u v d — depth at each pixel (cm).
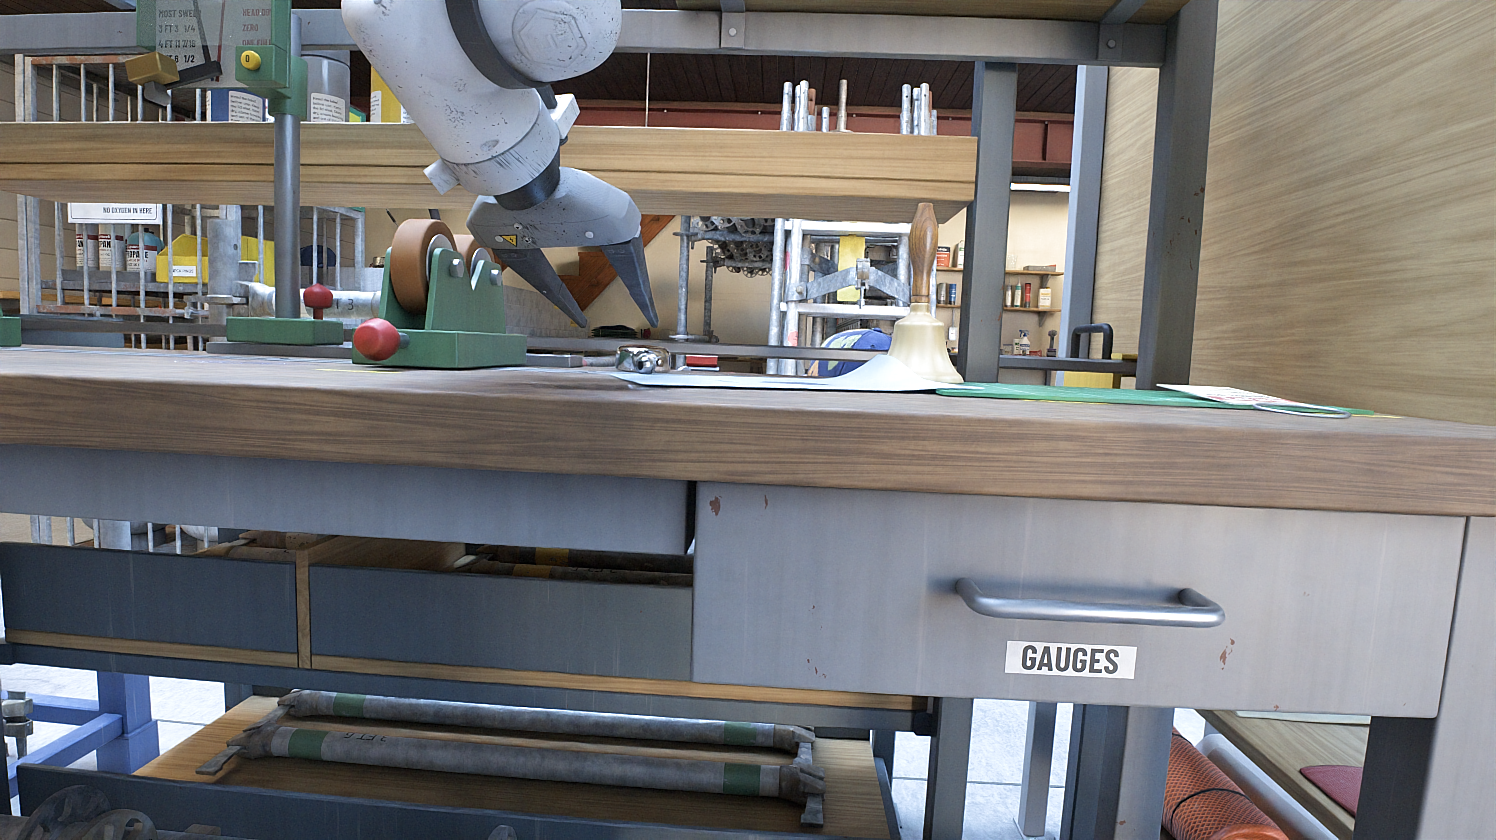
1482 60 56.8
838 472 38.9
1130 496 38.2
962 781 91.8
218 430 40.4
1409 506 37.5
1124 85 123.3
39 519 261.8
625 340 94.1
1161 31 78.8
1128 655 41.8
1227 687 41.7
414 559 128.2
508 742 141.9
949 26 79.9
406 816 101.0
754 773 127.0
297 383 40.8
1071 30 79.3
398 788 125.4
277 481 44.7
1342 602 40.9
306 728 142.8
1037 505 41.3
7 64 403.9
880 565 42.0
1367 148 69.1
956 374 68.7
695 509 42.6
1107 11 76.8
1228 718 93.9
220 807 102.5
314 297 82.0
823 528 42.0
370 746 130.1
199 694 184.7
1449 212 59.8
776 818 122.3
